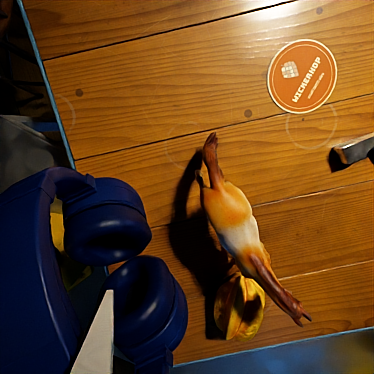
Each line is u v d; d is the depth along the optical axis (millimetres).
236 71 372
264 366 616
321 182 411
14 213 116
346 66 375
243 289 386
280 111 386
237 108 383
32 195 121
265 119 388
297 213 421
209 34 361
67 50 362
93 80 371
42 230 110
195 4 353
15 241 106
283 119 389
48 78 369
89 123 383
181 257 433
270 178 408
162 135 389
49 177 136
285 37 364
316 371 622
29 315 95
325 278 447
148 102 379
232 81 375
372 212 424
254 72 373
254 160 401
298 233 428
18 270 100
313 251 436
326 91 379
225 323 391
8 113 1378
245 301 388
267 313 460
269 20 359
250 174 405
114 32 358
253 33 362
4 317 96
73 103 377
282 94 379
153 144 392
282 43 366
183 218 418
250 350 476
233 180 407
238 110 384
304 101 381
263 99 382
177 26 359
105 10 353
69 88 372
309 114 388
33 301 96
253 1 354
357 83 380
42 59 364
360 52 371
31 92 1248
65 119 381
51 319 94
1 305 97
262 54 368
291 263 440
